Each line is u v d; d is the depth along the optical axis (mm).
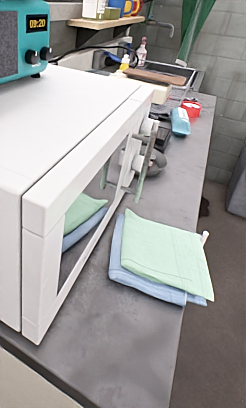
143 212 643
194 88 1592
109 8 1076
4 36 457
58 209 282
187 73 2046
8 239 304
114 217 621
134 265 479
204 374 1126
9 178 282
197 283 484
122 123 431
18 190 267
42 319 353
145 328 419
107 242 557
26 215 271
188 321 1306
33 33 519
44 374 376
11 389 464
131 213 607
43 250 282
